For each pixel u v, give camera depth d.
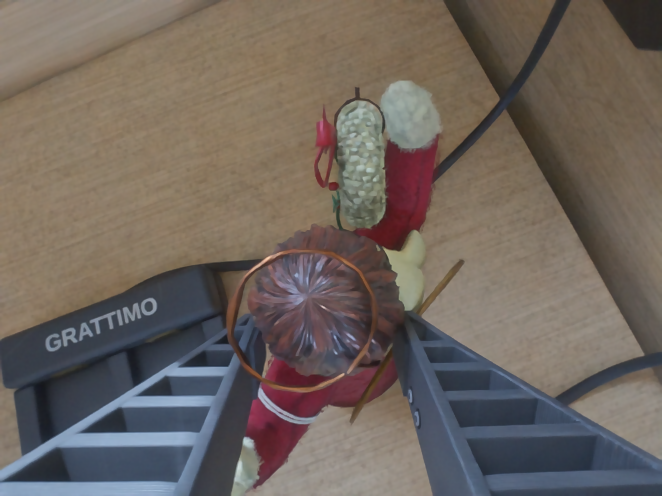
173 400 0.075
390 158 0.117
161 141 0.288
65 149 0.293
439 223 0.255
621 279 0.256
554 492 0.055
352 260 0.088
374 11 0.303
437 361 0.095
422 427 0.084
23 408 0.222
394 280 0.096
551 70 0.249
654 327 0.242
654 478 0.056
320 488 0.221
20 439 0.218
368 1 0.306
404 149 0.111
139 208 0.275
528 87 0.277
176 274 0.228
